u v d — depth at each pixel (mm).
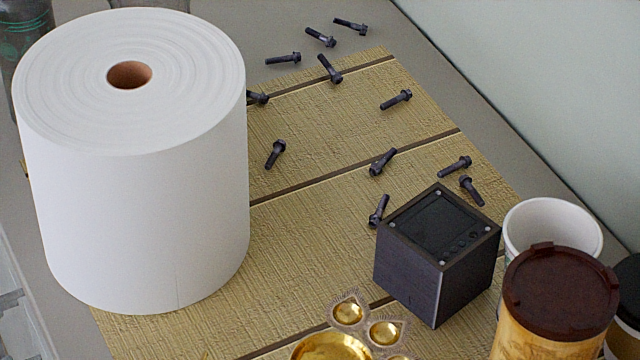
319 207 1152
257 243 1116
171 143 918
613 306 853
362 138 1227
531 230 1013
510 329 872
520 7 1168
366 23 1377
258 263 1097
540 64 1168
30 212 1142
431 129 1239
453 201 1049
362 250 1111
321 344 934
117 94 961
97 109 947
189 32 1024
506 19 1199
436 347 1028
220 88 968
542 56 1160
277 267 1094
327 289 1075
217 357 1016
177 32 1024
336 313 953
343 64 1318
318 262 1099
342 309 957
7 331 1775
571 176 1181
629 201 1102
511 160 1207
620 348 975
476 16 1253
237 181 1015
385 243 1033
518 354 878
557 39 1126
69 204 963
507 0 1186
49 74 979
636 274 961
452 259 996
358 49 1340
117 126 931
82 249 999
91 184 933
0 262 1441
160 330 1037
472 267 1024
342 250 1111
